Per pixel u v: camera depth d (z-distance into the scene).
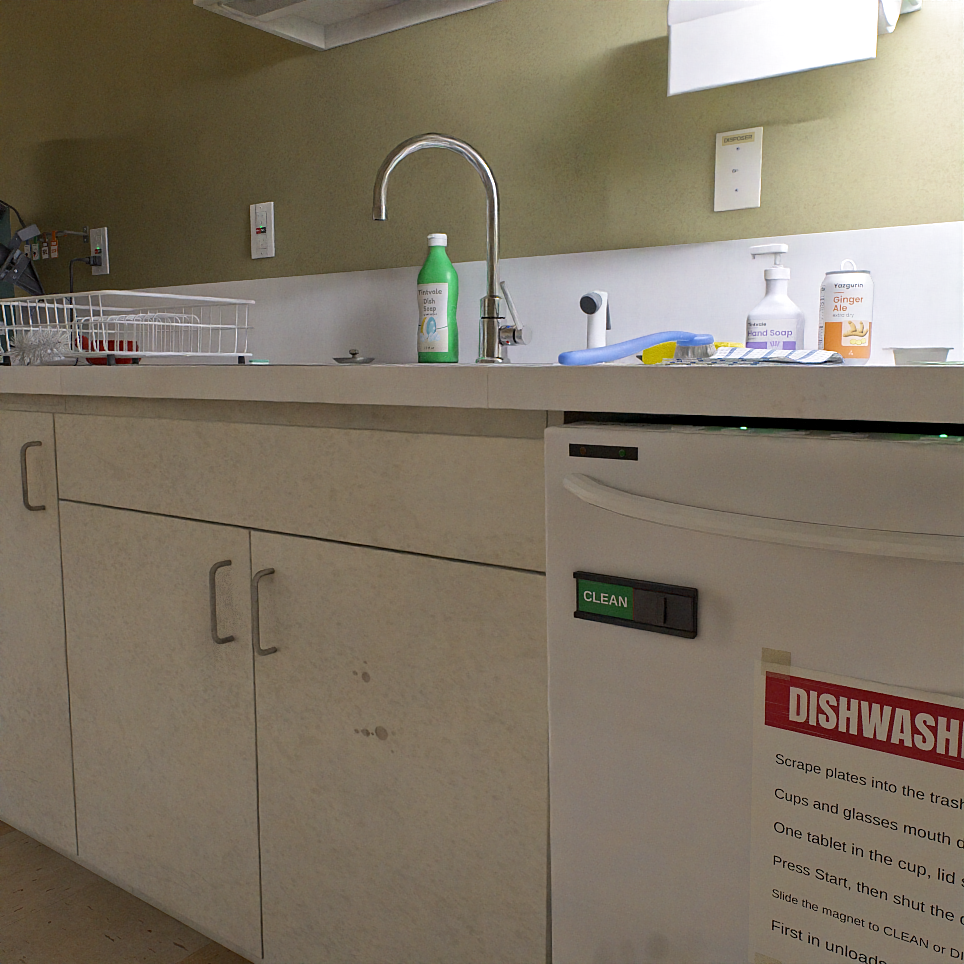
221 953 1.467
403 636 1.058
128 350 2.137
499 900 1.012
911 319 1.264
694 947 0.865
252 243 2.046
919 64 1.246
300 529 1.142
